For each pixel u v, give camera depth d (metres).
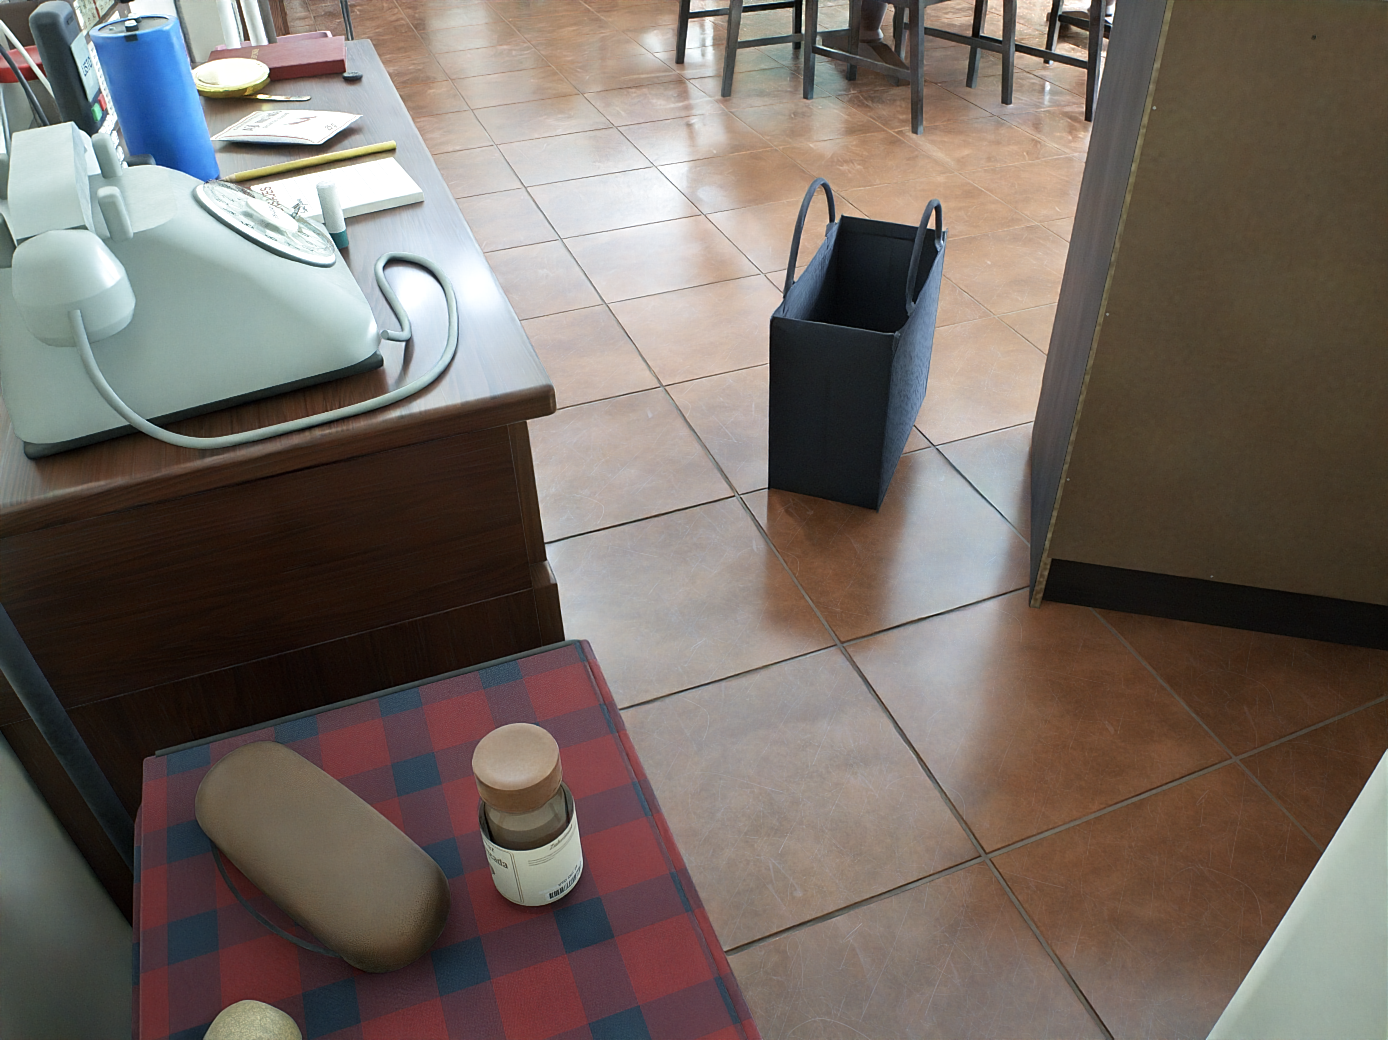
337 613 0.692
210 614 0.657
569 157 3.087
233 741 0.597
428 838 0.545
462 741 0.595
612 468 1.869
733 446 1.914
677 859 0.533
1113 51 1.439
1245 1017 0.403
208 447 0.582
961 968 1.135
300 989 0.481
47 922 0.653
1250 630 1.521
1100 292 1.272
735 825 1.287
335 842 0.495
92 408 0.573
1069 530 1.471
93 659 0.645
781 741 1.387
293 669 0.706
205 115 1.068
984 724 1.400
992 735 1.386
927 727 1.399
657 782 1.339
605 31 4.216
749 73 3.712
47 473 0.575
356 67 1.186
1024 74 3.661
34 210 0.529
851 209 2.742
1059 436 1.495
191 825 0.552
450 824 0.551
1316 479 1.327
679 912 0.510
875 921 1.183
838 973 1.135
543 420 1.995
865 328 1.988
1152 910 1.181
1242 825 1.265
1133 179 1.162
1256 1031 0.398
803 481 1.781
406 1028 0.466
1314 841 1.245
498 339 0.679
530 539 0.740
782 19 4.310
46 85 0.819
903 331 1.566
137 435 0.602
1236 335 1.240
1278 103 1.075
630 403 2.034
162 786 0.572
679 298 2.369
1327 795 1.293
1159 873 1.218
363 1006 0.474
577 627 1.561
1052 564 1.538
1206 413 1.311
